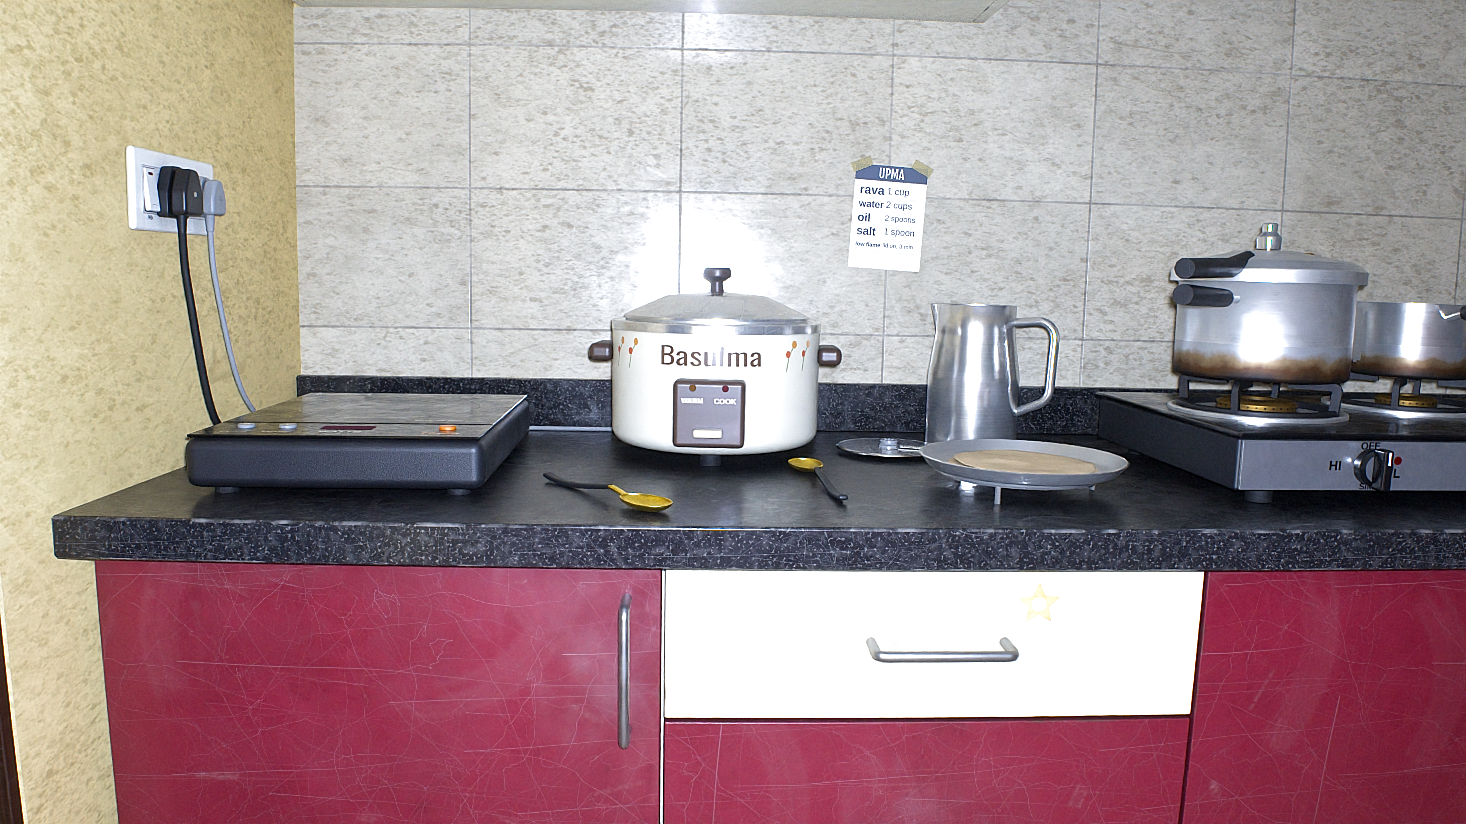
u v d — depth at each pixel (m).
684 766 0.946
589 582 0.919
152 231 1.025
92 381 0.923
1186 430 1.096
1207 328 1.094
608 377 1.459
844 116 1.422
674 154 1.420
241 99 1.223
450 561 0.876
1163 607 0.943
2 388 0.794
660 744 0.948
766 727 0.944
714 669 0.934
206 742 0.926
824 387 1.451
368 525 0.869
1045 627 0.941
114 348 0.959
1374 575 0.947
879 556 0.890
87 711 0.914
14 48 0.793
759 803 0.954
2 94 0.781
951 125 1.429
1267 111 1.442
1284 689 0.959
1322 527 0.912
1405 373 1.164
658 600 0.924
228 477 0.946
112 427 0.958
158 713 0.921
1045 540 0.893
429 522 0.874
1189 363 1.122
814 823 0.959
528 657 0.926
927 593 0.932
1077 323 1.473
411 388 1.430
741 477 1.105
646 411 1.153
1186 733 0.961
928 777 0.957
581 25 1.392
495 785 0.942
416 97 1.397
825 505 0.974
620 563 0.882
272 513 0.891
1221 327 1.080
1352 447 0.990
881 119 1.424
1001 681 0.947
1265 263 1.042
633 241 1.434
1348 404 1.201
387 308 1.434
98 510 0.883
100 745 0.935
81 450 0.906
